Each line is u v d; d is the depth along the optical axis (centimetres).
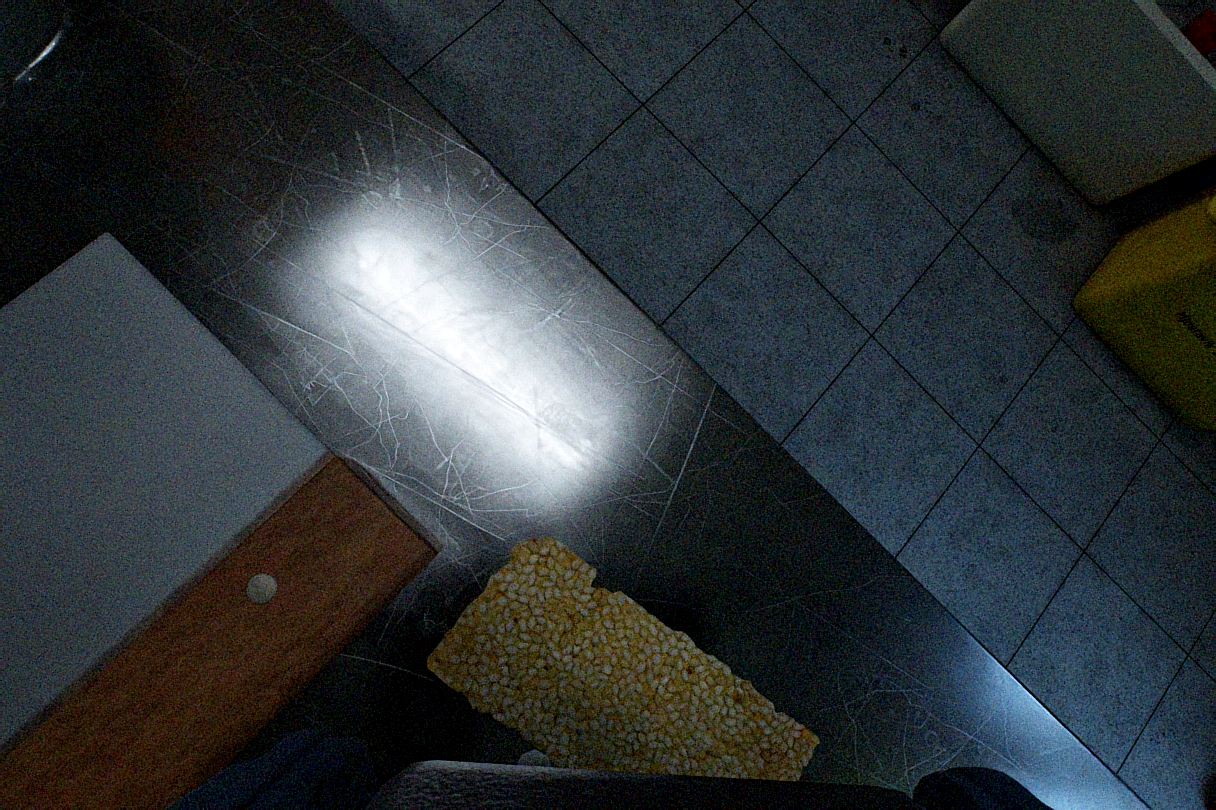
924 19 117.5
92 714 11.4
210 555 13.0
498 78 100.2
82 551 12.6
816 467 103.2
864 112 112.7
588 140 101.9
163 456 13.0
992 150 117.2
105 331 13.1
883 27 115.5
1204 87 94.8
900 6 116.8
